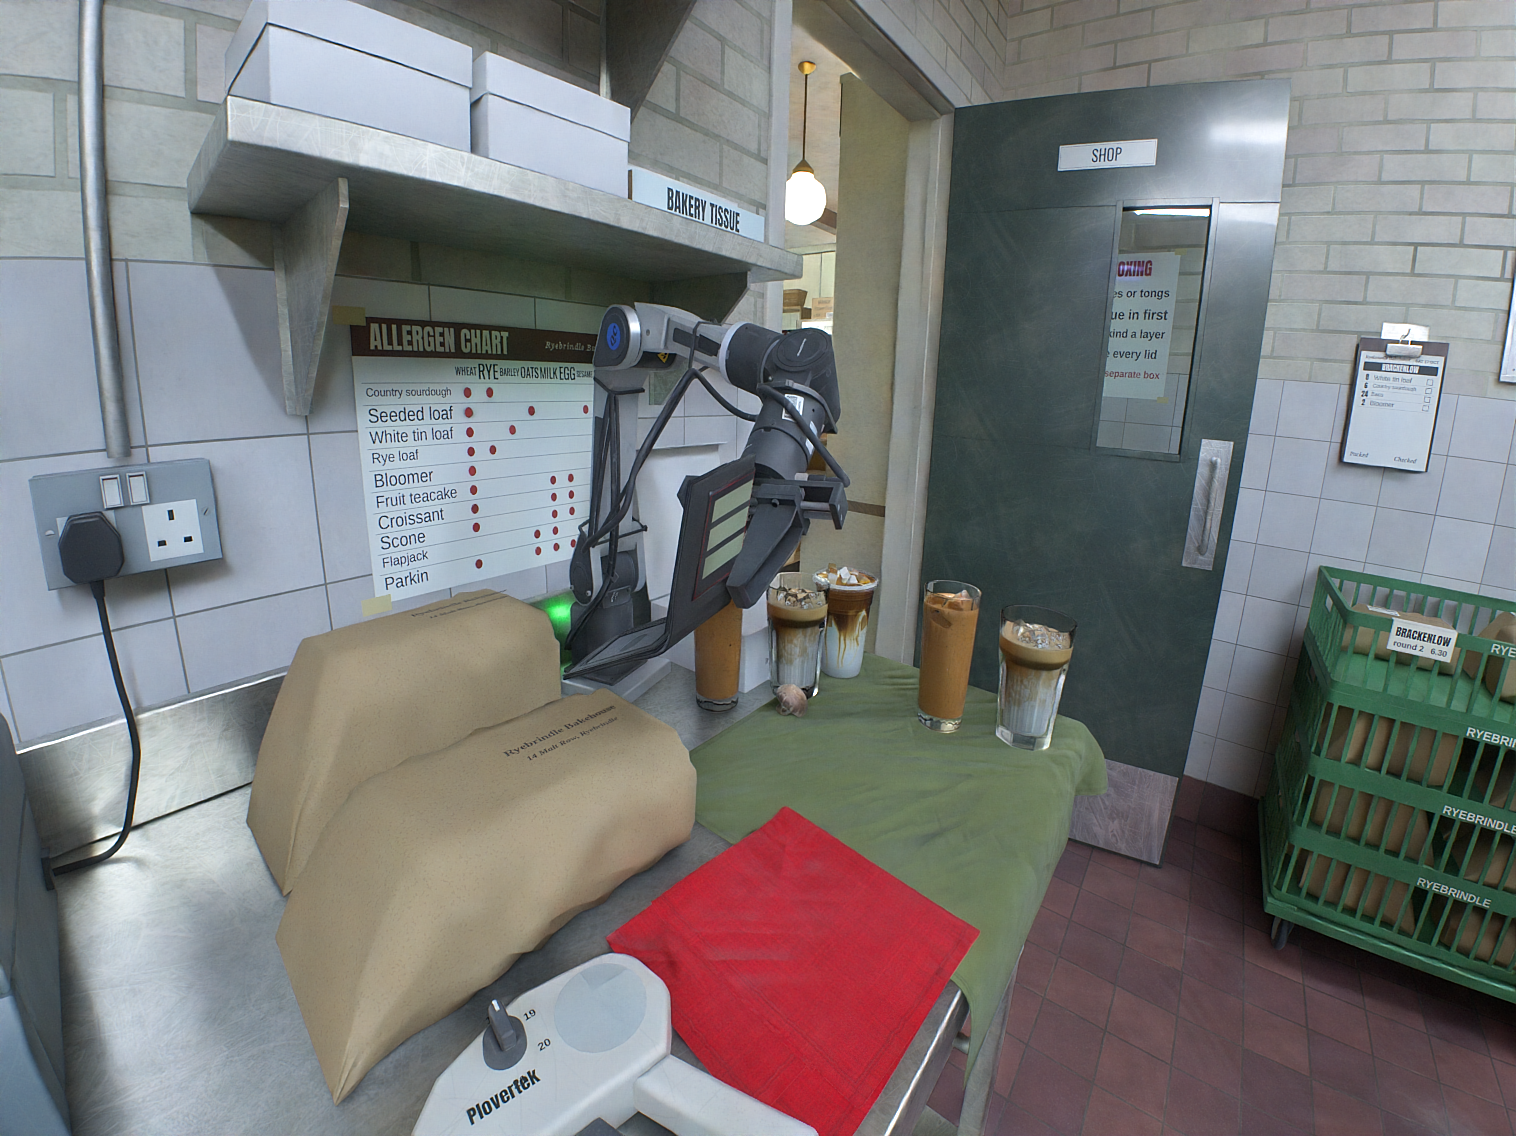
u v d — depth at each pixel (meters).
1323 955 1.520
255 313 0.577
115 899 0.435
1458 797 1.210
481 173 0.512
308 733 0.487
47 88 0.404
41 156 0.413
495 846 0.399
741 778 0.665
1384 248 1.529
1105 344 1.690
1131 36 1.837
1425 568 1.577
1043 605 1.907
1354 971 1.460
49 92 0.406
